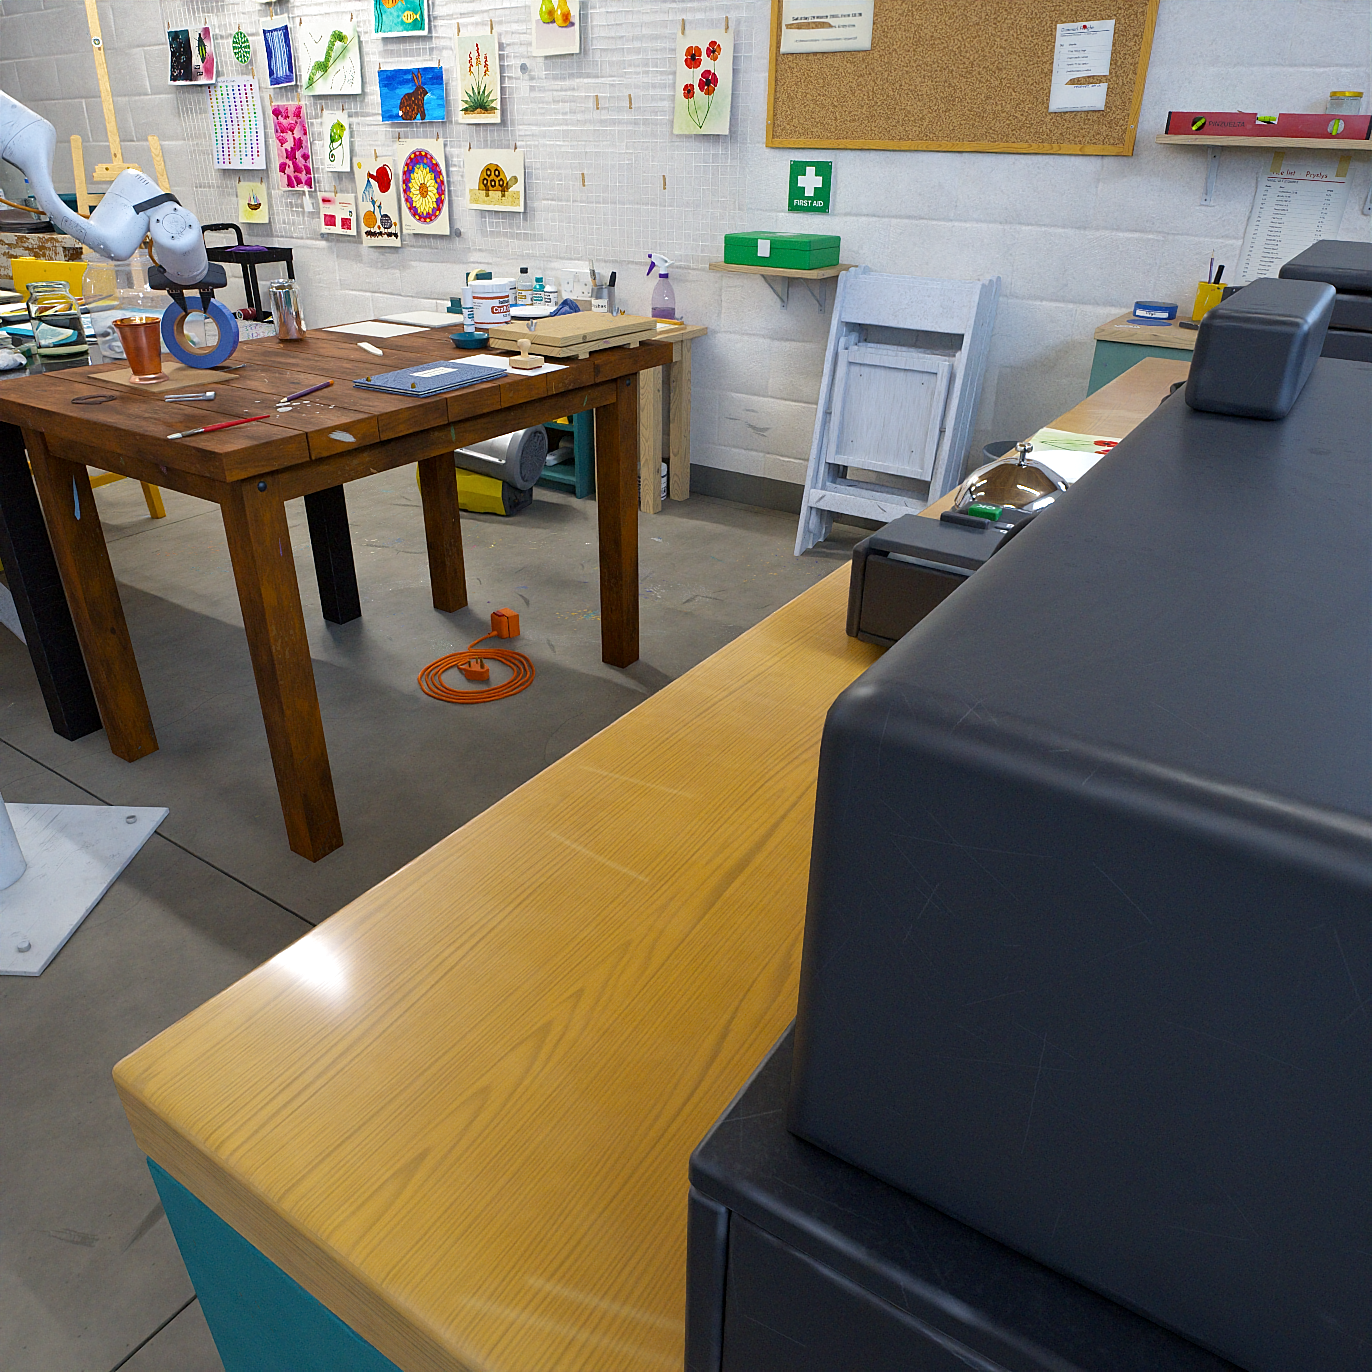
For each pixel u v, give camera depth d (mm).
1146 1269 129
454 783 2120
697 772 426
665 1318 226
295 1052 291
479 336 2237
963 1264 144
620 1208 250
